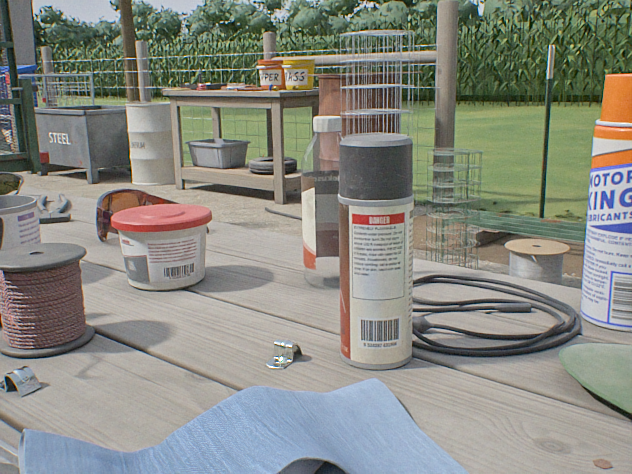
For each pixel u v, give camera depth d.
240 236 1.126
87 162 6.577
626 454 0.476
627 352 0.588
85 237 1.138
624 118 0.657
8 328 0.665
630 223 0.667
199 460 0.451
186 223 0.824
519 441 0.493
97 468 0.434
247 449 0.438
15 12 8.581
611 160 0.668
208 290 0.847
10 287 0.647
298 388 0.580
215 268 0.942
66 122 6.692
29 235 0.886
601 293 0.698
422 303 0.776
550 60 4.382
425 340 0.657
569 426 0.513
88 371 0.625
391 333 0.605
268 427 0.454
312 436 0.451
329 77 4.715
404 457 0.472
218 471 0.438
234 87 5.627
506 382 0.589
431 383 0.585
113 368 0.630
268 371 0.614
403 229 0.590
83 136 6.545
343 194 0.594
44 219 1.245
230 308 0.780
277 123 5.278
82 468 0.424
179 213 0.858
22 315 0.653
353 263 0.597
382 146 0.567
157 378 0.607
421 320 0.691
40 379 0.611
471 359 0.632
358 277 0.597
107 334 0.717
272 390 0.504
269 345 0.672
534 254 3.085
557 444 0.489
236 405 0.486
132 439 0.507
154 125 6.357
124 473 0.447
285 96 5.206
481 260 3.730
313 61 5.440
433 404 0.549
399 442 0.490
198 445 0.462
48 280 0.651
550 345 0.651
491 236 4.129
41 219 1.245
